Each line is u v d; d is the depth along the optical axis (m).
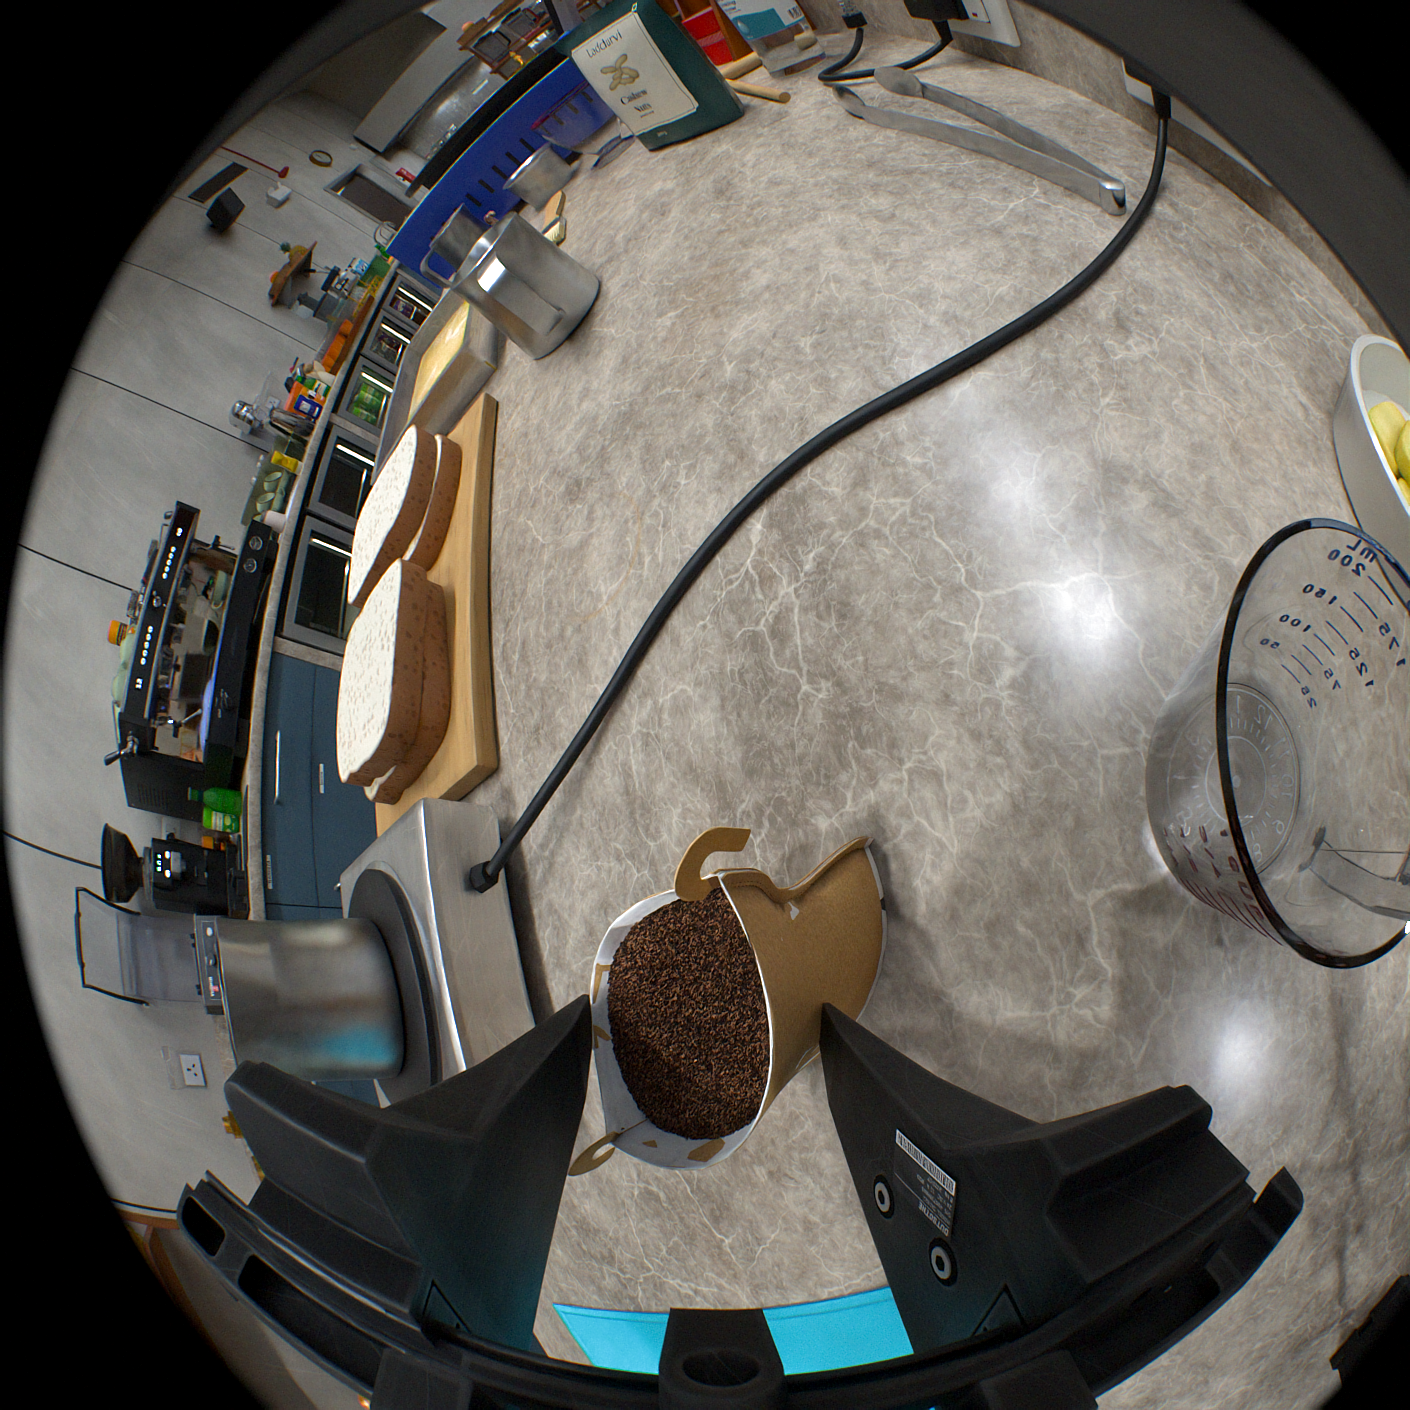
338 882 0.996
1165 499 0.137
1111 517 0.145
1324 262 0.083
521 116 0.344
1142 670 0.137
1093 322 0.151
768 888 0.113
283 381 1.471
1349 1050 0.080
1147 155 0.137
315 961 0.148
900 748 0.167
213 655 0.864
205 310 0.757
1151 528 0.139
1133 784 0.135
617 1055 0.110
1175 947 0.122
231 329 1.012
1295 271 0.100
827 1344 0.136
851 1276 0.142
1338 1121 0.074
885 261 0.196
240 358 1.132
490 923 0.207
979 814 0.154
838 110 0.237
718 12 0.259
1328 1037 0.087
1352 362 0.071
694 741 0.200
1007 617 0.157
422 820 0.193
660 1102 0.103
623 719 0.216
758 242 0.234
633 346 0.260
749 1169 0.166
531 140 0.388
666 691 0.208
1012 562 0.158
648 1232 0.180
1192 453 0.133
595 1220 0.193
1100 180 0.136
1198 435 0.132
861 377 0.191
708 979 0.100
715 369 0.227
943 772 0.160
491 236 0.243
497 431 0.317
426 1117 0.052
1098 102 0.148
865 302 0.197
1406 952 0.073
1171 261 0.135
